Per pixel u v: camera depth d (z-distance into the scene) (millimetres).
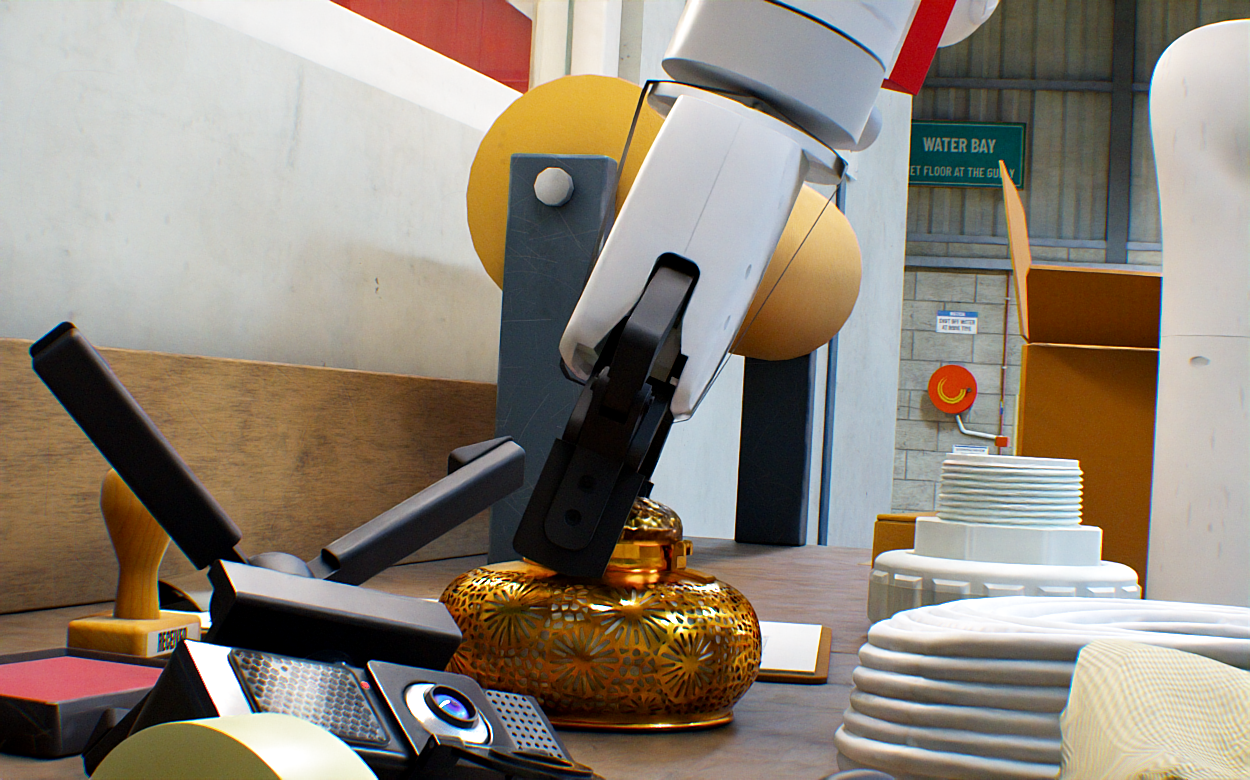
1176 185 1047
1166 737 361
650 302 705
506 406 1275
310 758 309
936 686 512
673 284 718
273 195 1257
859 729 541
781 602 1276
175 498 494
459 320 1564
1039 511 698
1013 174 15996
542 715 503
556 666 702
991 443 15960
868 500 3294
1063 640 490
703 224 726
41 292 1015
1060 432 1342
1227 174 1032
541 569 734
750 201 728
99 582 1018
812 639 1015
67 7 1022
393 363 1447
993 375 15973
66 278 1037
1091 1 16066
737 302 734
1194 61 1045
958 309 16061
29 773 560
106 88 1063
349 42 1399
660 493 2122
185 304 1158
